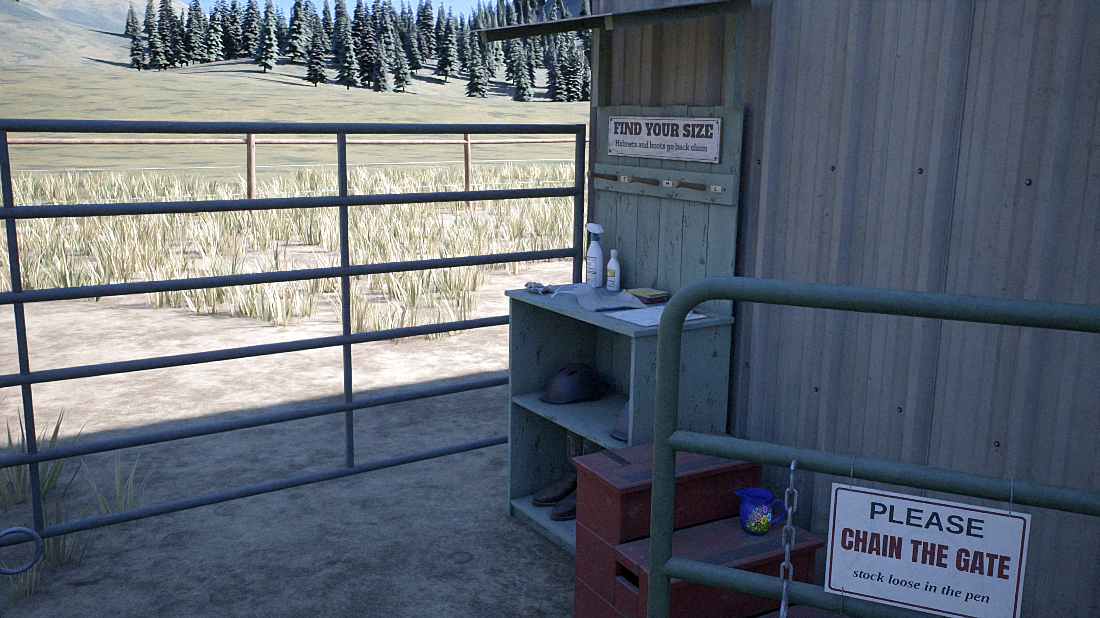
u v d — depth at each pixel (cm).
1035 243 236.2
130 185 1692.1
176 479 416.5
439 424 493.7
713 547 275.5
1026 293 239.3
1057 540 242.2
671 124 338.4
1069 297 233.8
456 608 312.1
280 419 334.1
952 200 256.8
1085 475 234.9
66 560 342.1
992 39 243.5
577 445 378.0
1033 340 239.6
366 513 384.0
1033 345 239.8
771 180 307.8
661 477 174.8
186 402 524.3
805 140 297.2
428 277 832.6
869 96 276.1
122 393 539.1
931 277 262.3
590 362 392.0
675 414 173.0
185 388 550.2
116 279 888.7
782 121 304.0
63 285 813.0
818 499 302.6
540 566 341.6
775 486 321.5
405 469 431.3
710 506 292.2
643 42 357.7
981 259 252.0
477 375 586.2
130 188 1690.3
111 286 297.1
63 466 430.0
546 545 358.1
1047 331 238.9
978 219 251.6
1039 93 235.3
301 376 578.1
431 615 307.6
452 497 401.0
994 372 251.5
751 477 298.6
